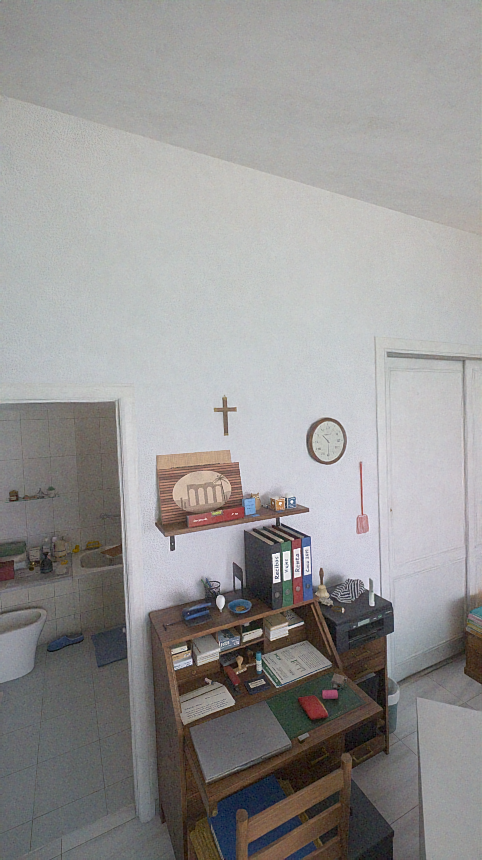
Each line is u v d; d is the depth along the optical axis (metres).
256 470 2.044
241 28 1.108
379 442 2.422
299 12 1.043
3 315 1.517
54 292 1.597
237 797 1.407
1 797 1.938
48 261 1.585
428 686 2.610
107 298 1.691
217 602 1.744
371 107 1.432
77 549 3.965
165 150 1.795
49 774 2.056
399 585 2.643
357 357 2.348
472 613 2.652
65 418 3.959
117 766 2.089
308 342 2.182
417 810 1.801
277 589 1.766
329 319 2.246
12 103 1.518
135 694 1.765
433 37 1.097
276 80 1.318
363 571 2.401
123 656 3.049
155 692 1.758
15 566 3.533
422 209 2.420
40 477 3.865
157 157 1.779
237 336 1.980
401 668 2.667
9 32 1.180
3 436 3.716
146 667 1.786
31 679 2.831
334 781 1.102
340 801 1.133
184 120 1.597
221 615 1.731
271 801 1.388
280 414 2.106
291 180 2.111
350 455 2.337
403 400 2.630
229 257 1.952
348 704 1.505
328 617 1.889
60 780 2.019
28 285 1.554
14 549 3.531
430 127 1.535
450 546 2.882
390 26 1.069
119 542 4.223
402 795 1.875
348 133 1.616
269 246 2.056
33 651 2.930
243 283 1.990
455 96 1.341
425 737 1.210
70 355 1.628
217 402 1.936
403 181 2.038
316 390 2.213
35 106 1.554
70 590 3.368
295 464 2.156
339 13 1.038
